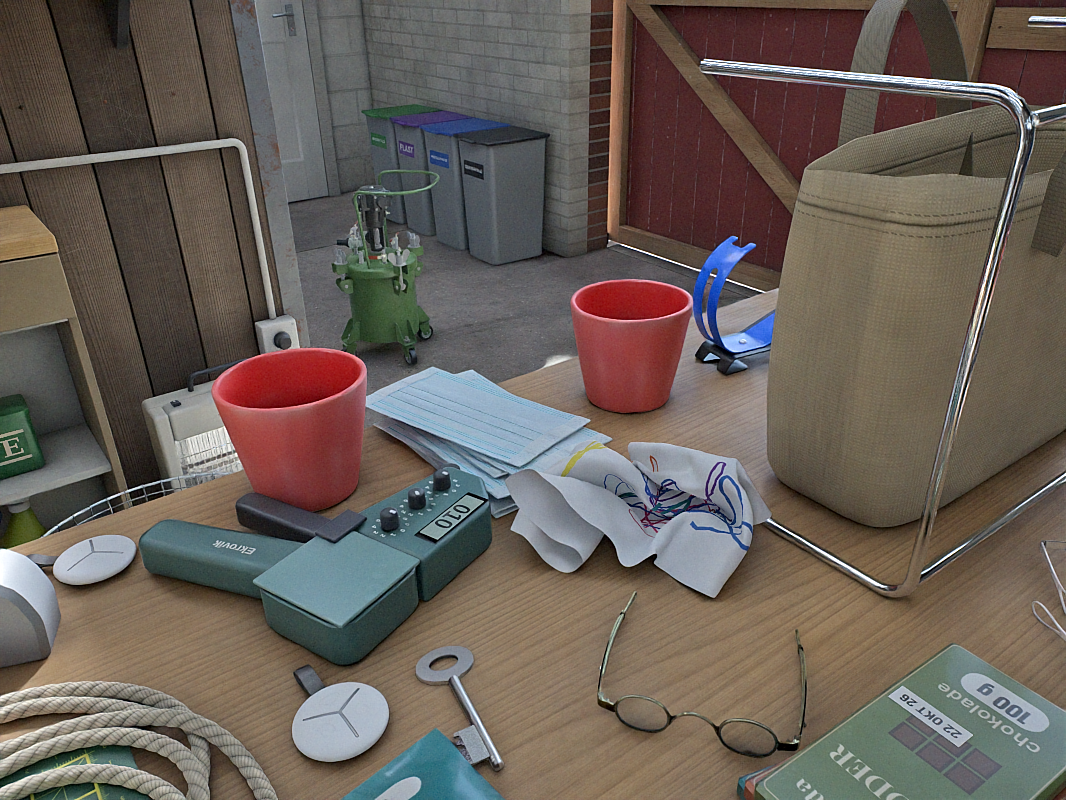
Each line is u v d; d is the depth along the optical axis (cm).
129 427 189.4
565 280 380.3
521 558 57.2
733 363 83.7
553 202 405.5
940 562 52.6
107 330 179.2
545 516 56.5
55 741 43.2
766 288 353.8
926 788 37.4
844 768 38.3
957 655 44.3
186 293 186.1
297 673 47.1
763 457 68.2
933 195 47.6
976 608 52.2
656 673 47.8
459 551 54.9
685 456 57.4
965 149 67.7
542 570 56.0
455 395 72.0
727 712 45.3
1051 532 58.9
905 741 39.6
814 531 59.3
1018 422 62.2
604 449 59.0
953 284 50.2
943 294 50.3
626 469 58.3
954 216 48.2
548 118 390.2
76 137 163.3
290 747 43.9
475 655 49.3
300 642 49.6
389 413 69.0
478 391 73.3
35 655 49.4
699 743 43.6
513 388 80.1
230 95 176.7
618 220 416.3
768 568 55.8
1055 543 56.1
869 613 51.9
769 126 335.1
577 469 57.9
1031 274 53.8
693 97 361.8
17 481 161.6
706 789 41.2
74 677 48.6
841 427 56.3
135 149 168.7
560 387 80.1
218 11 169.8
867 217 50.2
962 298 51.0
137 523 61.8
